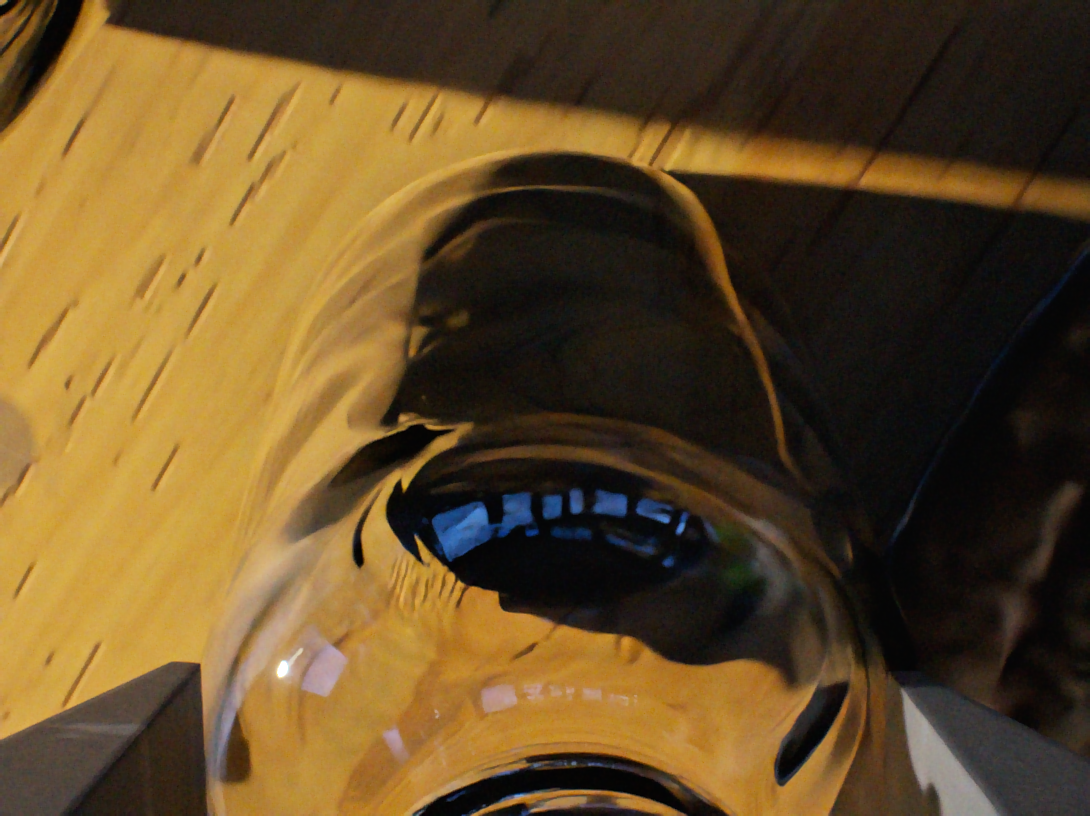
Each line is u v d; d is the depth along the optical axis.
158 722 0.121
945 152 0.192
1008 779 0.112
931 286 0.195
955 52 0.189
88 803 0.110
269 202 0.192
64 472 0.199
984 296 0.195
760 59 0.189
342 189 0.192
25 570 0.201
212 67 0.189
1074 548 0.193
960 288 0.195
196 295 0.194
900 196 0.193
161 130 0.190
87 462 0.199
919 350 0.197
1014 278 0.195
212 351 0.196
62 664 0.204
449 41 0.189
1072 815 0.108
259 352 0.196
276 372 0.197
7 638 0.203
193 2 0.187
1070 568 0.194
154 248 0.193
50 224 0.192
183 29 0.188
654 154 0.192
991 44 0.189
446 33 0.188
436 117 0.190
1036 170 0.192
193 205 0.192
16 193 0.192
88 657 0.204
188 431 0.198
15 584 0.202
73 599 0.202
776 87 0.190
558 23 0.188
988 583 0.191
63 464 0.199
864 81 0.190
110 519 0.200
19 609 0.203
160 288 0.194
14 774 0.111
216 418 0.198
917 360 0.197
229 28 0.188
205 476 0.199
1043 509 0.189
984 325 0.196
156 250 0.193
